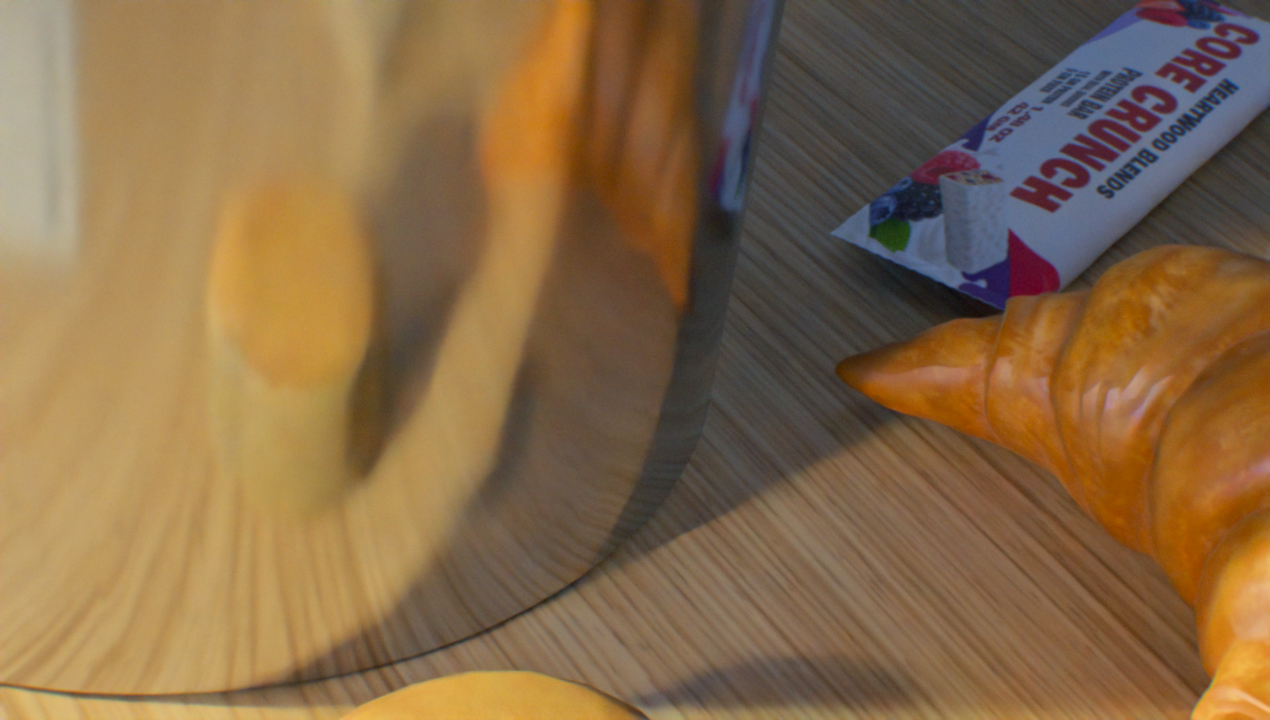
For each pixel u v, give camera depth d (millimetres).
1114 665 423
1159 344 426
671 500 448
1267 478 400
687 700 408
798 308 500
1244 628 388
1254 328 427
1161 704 416
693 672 413
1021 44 597
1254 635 387
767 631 423
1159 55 567
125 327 353
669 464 441
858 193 537
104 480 369
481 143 354
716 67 386
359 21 332
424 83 342
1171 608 436
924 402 456
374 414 374
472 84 347
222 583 384
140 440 365
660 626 421
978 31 600
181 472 369
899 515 450
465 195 358
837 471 459
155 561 379
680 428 439
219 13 325
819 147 550
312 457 374
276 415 367
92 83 329
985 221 506
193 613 386
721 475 455
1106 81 555
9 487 370
